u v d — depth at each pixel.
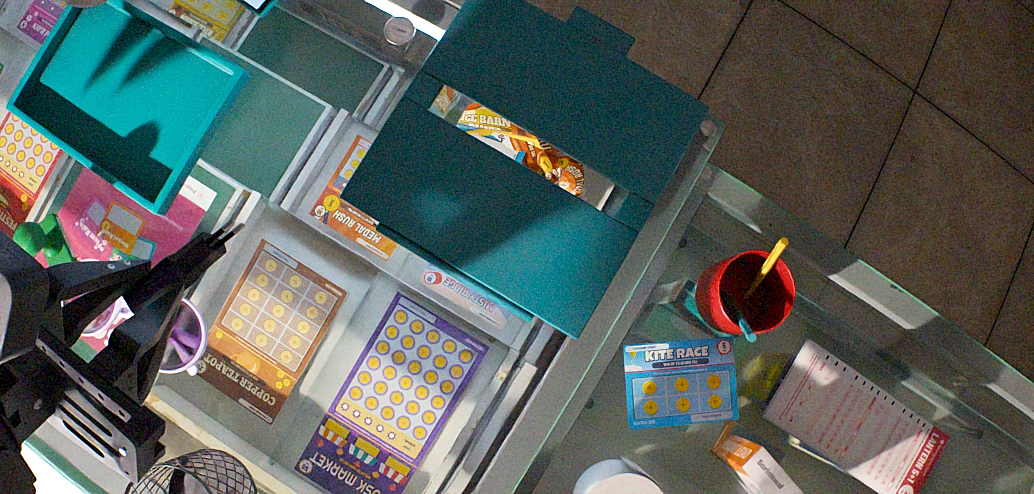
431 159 0.460
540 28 0.466
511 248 0.455
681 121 0.462
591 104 0.462
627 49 0.467
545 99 0.463
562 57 0.465
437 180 0.459
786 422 0.723
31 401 0.360
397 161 0.459
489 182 0.458
